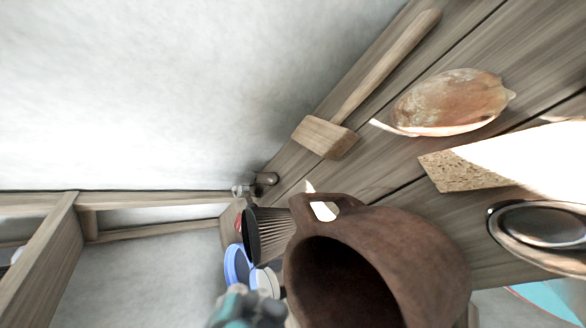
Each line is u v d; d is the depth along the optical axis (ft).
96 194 1.151
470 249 0.570
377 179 0.839
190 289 1.606
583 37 0.477
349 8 0.826
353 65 1.106
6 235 1.243
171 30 0.667
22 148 0.819
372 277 0.625
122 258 1.570
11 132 0.752
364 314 0.432
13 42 0.557
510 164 0.482
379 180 0.831
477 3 0.662
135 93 0.799
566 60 0.492
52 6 0.528
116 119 0.862
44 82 0.660
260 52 0.846
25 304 0.759
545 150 0.442
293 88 1.087
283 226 0.944
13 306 0.675
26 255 0.769
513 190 0.523
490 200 0.555
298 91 1.120
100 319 1.221
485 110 0.516
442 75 0.573
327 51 0.965
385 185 0.806
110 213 1.464
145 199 1.285
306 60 0.965
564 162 0.419
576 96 0.471
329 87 1.185
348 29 0.907
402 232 0.430
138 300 1.388
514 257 0.502
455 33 0.699
